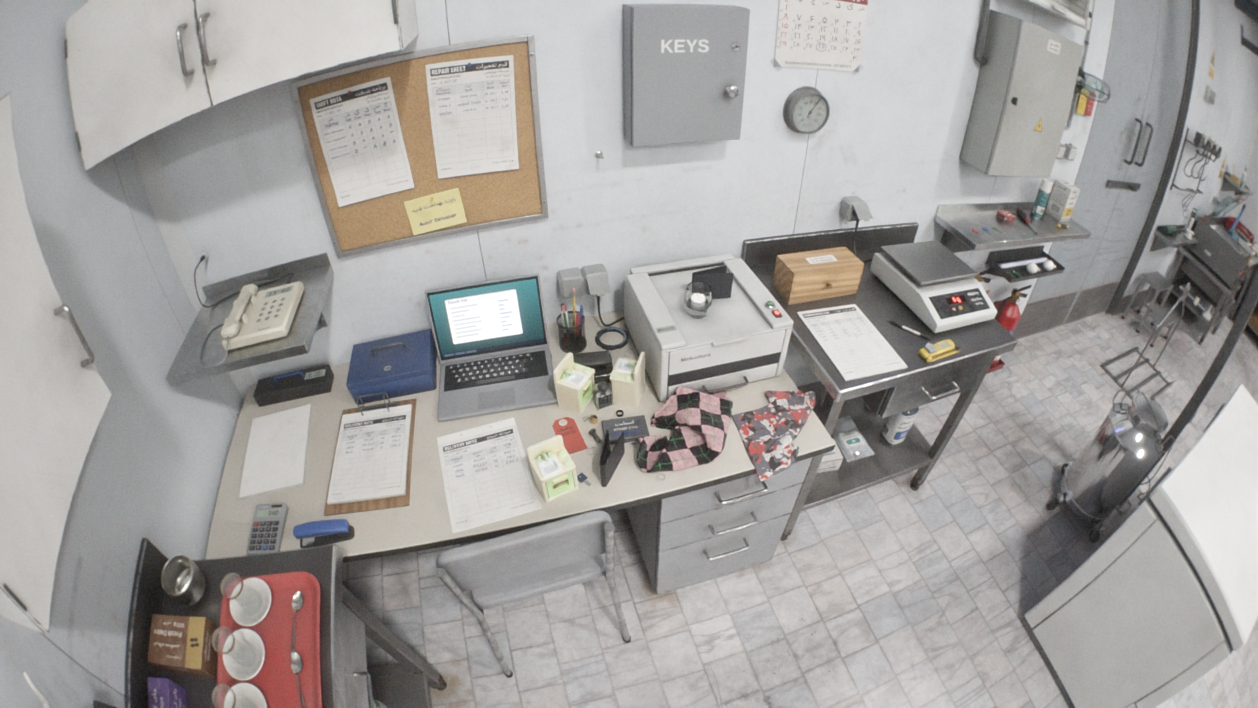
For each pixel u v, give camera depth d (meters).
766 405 1.387
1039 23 1.368
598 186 1.417
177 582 0.761
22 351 0.310
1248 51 1.631
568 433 1.323
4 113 0.175
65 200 0.553
